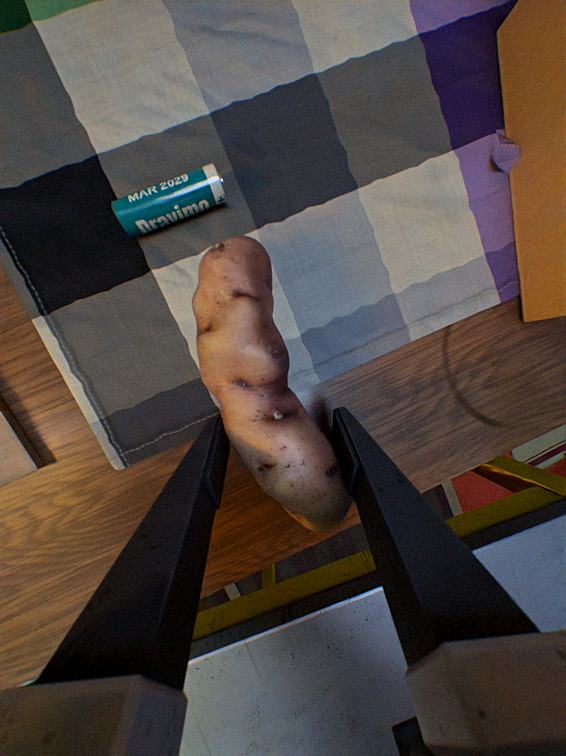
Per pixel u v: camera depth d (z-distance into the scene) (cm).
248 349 8.6
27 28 10.5
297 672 19.9
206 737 19.6
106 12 10.7
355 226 12.5
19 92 10.7
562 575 21.5
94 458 12.5
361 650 20.2
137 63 11.0
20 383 11.8
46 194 11.1
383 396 13.7
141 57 11.0
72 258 11.4
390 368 13.5
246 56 11.4
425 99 12.3
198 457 8.7
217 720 19.6
